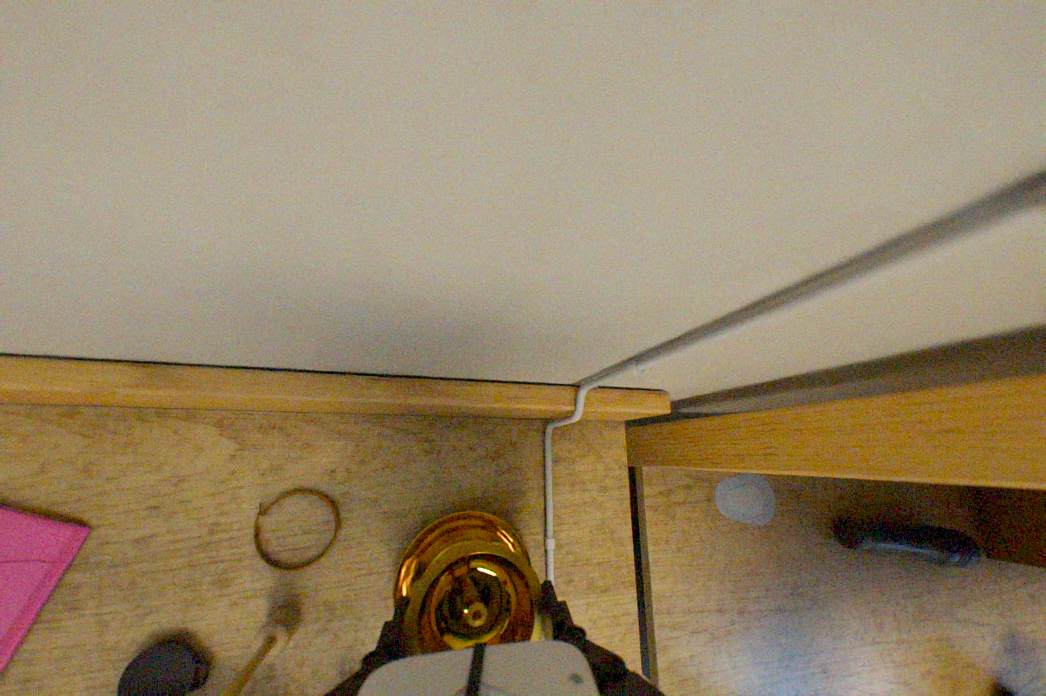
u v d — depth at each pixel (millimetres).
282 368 227
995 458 151
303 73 51
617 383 271
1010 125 59
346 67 50
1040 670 464
